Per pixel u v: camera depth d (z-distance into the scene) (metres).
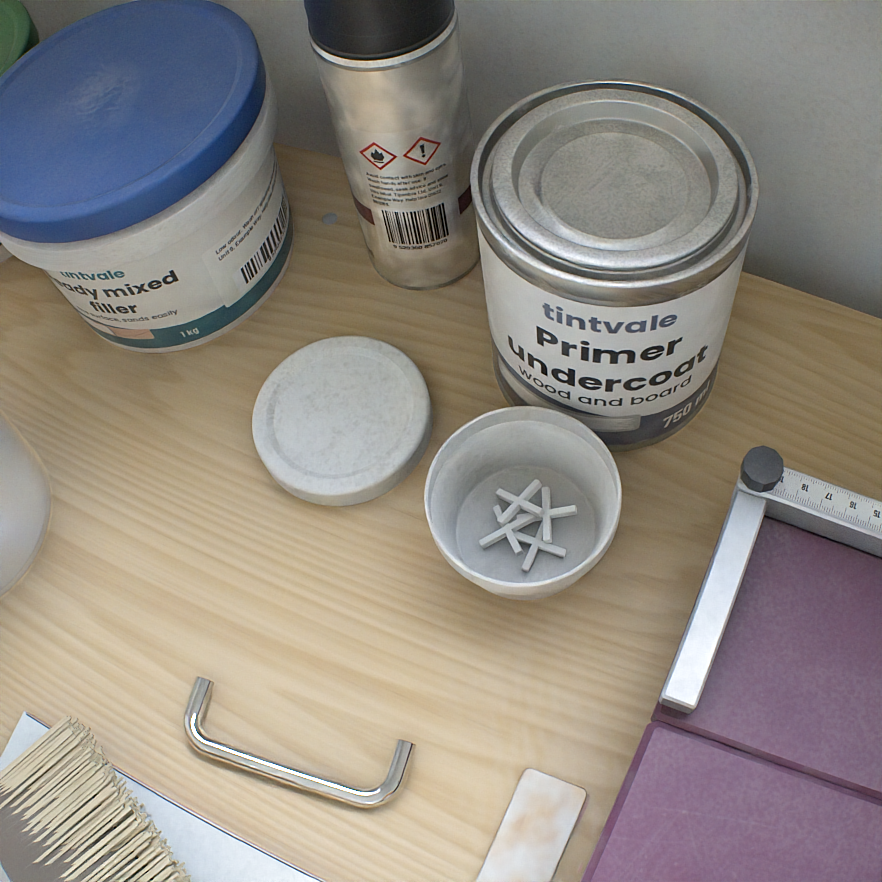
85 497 0.428
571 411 0.386
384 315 0.455
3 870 0.322
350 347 0.433
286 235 0.462
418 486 0.413
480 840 0.344
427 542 0.401
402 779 0.352
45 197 0.357
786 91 0.375
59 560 0.415
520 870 0.334
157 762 0.369
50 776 0.343
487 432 0.388
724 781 0.314
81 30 0.409
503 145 0.336
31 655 0.395
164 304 0.420
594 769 0.352
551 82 0.434
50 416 0.451
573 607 0.382
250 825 0.354
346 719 0.371
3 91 0.396
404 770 0.353
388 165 0.380
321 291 0.466
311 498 0.409
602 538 0.363
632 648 0.372
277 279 0.466
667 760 0.320
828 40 0.341
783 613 0.339
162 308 0.422
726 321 0.365
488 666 0.375
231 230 0.408
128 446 0.438
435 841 0.345
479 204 0.326
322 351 0.433
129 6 0.410
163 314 0.427
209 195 0.373
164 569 0.407
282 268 0.467
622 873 0.304
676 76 0.397
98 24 0.410
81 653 0.393
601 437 0.399
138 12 0.409
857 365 0.417
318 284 0.468
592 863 0.308
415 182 0.390
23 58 0.403
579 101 0.343
